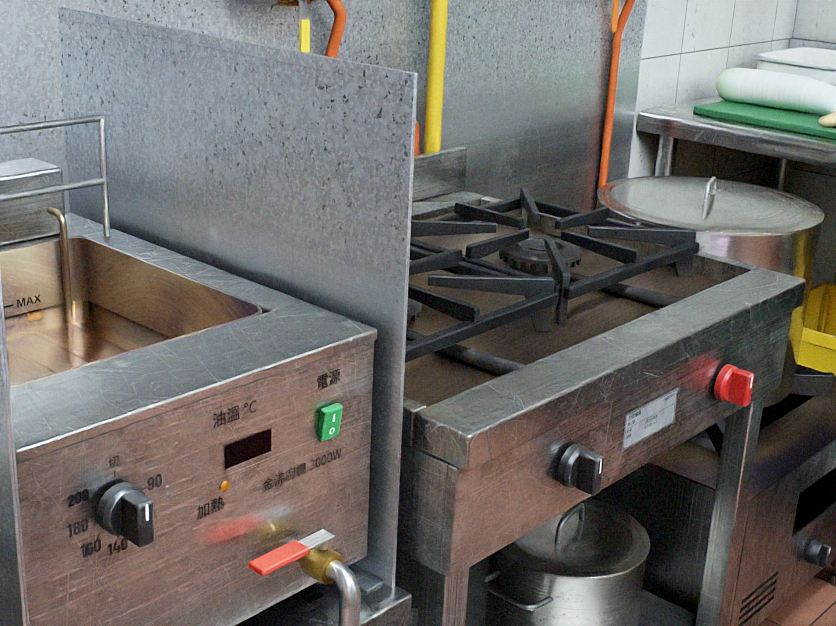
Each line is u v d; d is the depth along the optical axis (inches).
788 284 60.17
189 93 47.25
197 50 46.28
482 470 44.30
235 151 46.12
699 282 63.29
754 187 81.02
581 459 47.93
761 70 92.88
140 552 36.80
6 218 48.87
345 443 42.73
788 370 76.18
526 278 54.37
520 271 62.63
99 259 50.38
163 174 49.72
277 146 44.37
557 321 56.26
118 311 50.31
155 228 51.03
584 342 51.30
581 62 85.07
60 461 33.61
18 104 53.51
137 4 56.69
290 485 41.14
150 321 48.81
